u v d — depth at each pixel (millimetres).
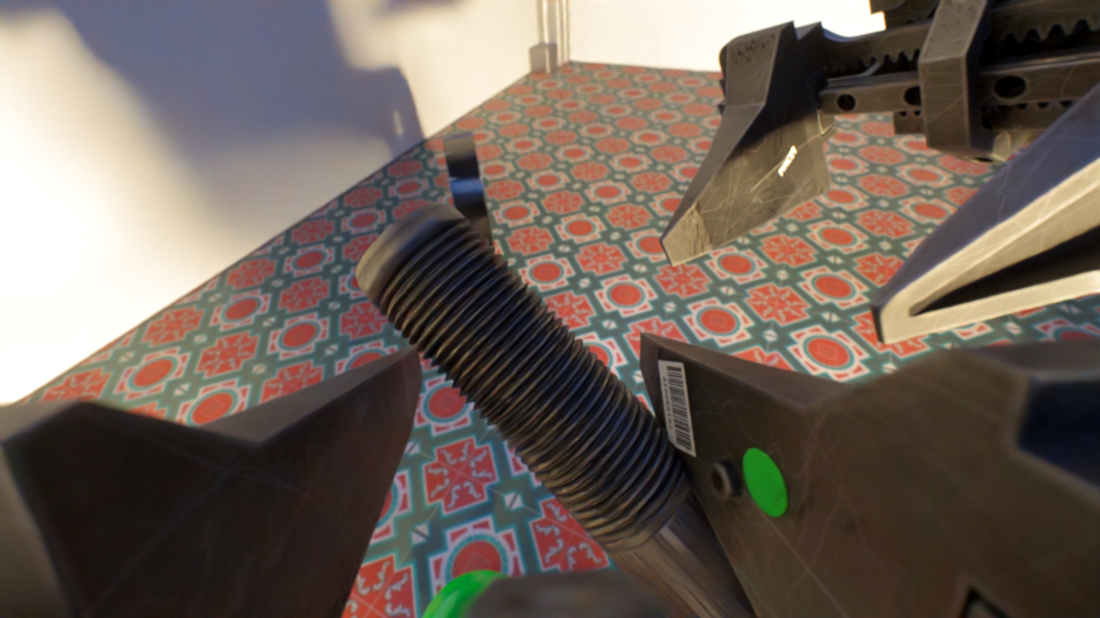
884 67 140
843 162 460
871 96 136
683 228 132
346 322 335
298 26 395
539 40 748
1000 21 108
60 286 303
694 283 341
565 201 441
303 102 417
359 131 481
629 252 375
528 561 209
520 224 416
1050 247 85
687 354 88
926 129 124
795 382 68
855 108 142
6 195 271
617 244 384
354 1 436
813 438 56
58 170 287
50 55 271
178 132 338
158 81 319
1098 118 73
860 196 413
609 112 600
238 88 366
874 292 322
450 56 573
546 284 352
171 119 332
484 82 650
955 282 82
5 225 274
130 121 312
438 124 588
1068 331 285
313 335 327
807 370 276
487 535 218
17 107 266
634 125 563
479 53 623
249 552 53
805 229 382
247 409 67
